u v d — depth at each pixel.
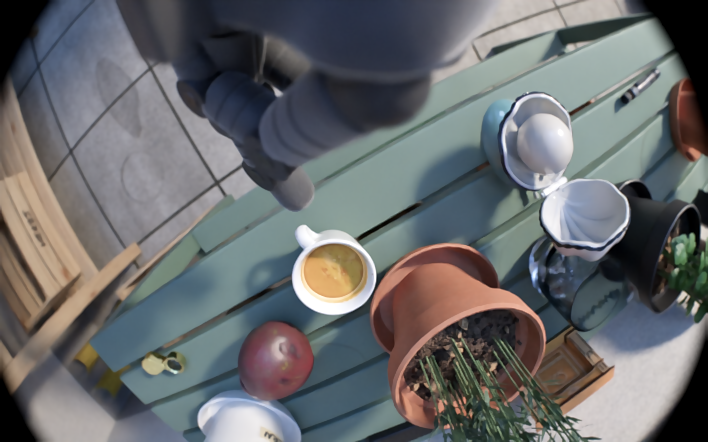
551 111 0.240
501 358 0.250
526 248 0.325
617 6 0.825
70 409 0.761
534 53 0.586
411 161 0.289
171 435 0.732
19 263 0.750
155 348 0.335
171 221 1.016
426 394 0.253
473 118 0.280
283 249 0.306
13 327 0.679
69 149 0.893
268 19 0.057
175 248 0.586
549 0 0.841
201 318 0.324
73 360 0.838
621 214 0.202
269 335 0.280
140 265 1.056
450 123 0.280
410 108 0.070
